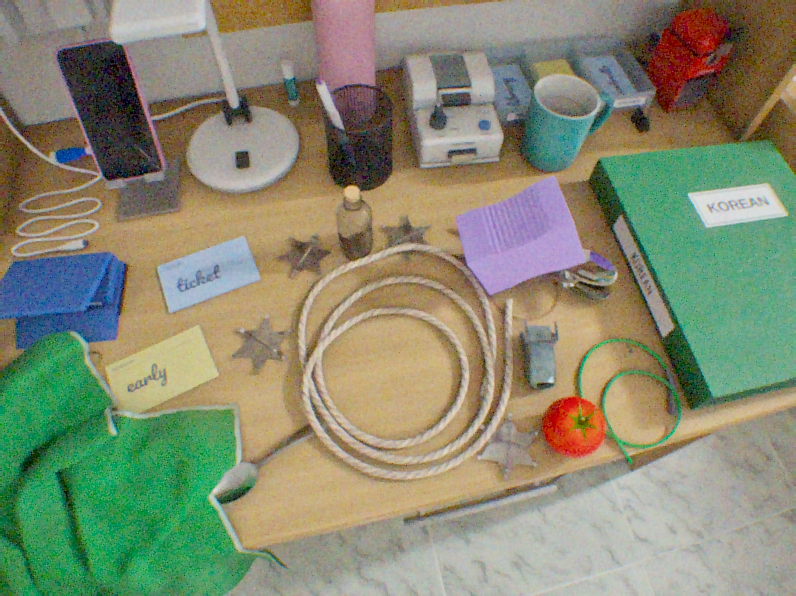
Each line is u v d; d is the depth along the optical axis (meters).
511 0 0.730
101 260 0.548
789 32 0.609
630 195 0.620
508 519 1.169
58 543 0.438
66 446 0.452
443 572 1.112
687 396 0.540
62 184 0.654
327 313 0.579
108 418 0.466
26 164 0.670
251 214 0.640
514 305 0.591
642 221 0.602
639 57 0.818
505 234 0.532
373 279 0.601
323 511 0.480
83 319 0.555
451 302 0.591
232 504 0.480
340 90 0.611
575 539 1.152
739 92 0.710
